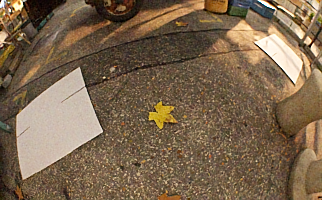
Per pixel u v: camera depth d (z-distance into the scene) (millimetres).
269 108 692
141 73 868
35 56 1183
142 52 979
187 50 975
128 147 631
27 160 546
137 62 924
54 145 622
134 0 1111
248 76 833
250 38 1112
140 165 585
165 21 1240
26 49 1401
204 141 629
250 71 859
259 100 728
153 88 803
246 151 577
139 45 1029
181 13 1356
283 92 750
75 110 739
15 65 1090
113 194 508
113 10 1149
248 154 567
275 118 652
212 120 683
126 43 1055
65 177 534
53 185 497
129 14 1219
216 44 1020
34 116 726
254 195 441
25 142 614
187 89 790
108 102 767
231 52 968
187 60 915
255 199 427
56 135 655
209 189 503
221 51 971
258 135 613
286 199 354
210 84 804
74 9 1977
